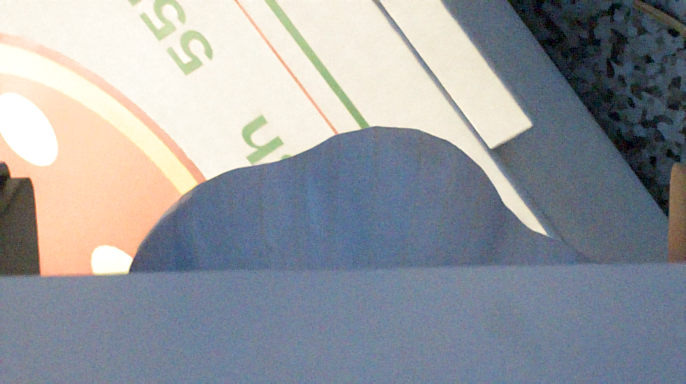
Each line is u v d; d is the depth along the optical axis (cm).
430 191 13.5
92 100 42.6
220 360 5.9
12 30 43.0
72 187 44.7
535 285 6.7
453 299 6.6
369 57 37.4
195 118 41.1
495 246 13.7
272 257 13.2
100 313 6.5
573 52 40.0
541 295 6.6
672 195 14.2
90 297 6.7
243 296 6.7
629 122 40.1
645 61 39.1
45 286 6.9
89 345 6.1
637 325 6.2
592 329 6.2
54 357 6.0
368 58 37.4
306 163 14.1
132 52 41.1
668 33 38.4
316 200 13.6
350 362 5.9
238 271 7.0
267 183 13.9
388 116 37.9
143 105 41.8
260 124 40.0
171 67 40.7
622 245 38.6
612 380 5.7
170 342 6.1
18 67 43.5
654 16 38.1
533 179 37.6
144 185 43.2
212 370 5.9
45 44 42.6
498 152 37.2
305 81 38.7
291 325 6.3
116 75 41.8
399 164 13.7
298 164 14.1
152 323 6.4
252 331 6.2
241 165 41.1
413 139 14.2
